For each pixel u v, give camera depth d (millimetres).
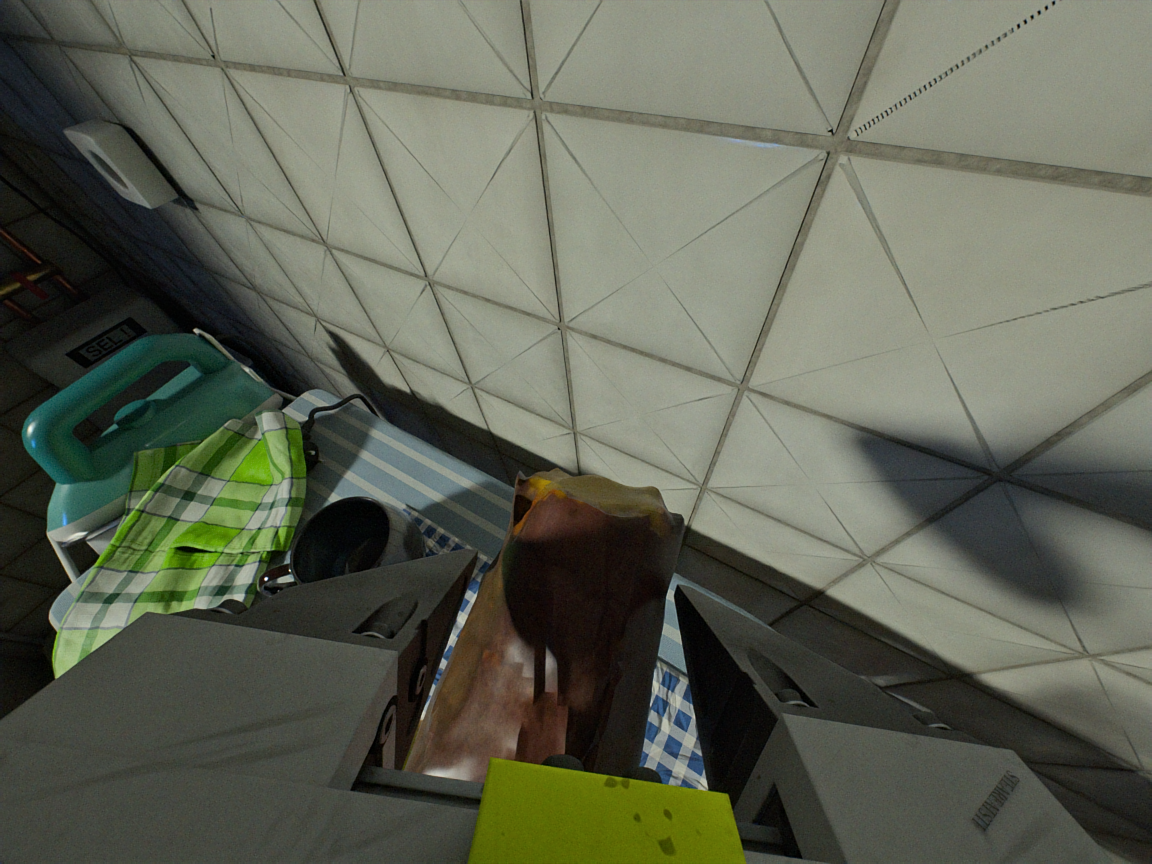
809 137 175
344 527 414
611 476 503
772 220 205
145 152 509
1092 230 152
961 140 153
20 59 500
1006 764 70
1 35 482
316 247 463
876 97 156
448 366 512
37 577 1143
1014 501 249
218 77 338
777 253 215
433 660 102
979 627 353
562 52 198
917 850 56
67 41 417
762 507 388
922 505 288
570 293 312
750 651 97
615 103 203
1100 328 171
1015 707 419
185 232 643
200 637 66
